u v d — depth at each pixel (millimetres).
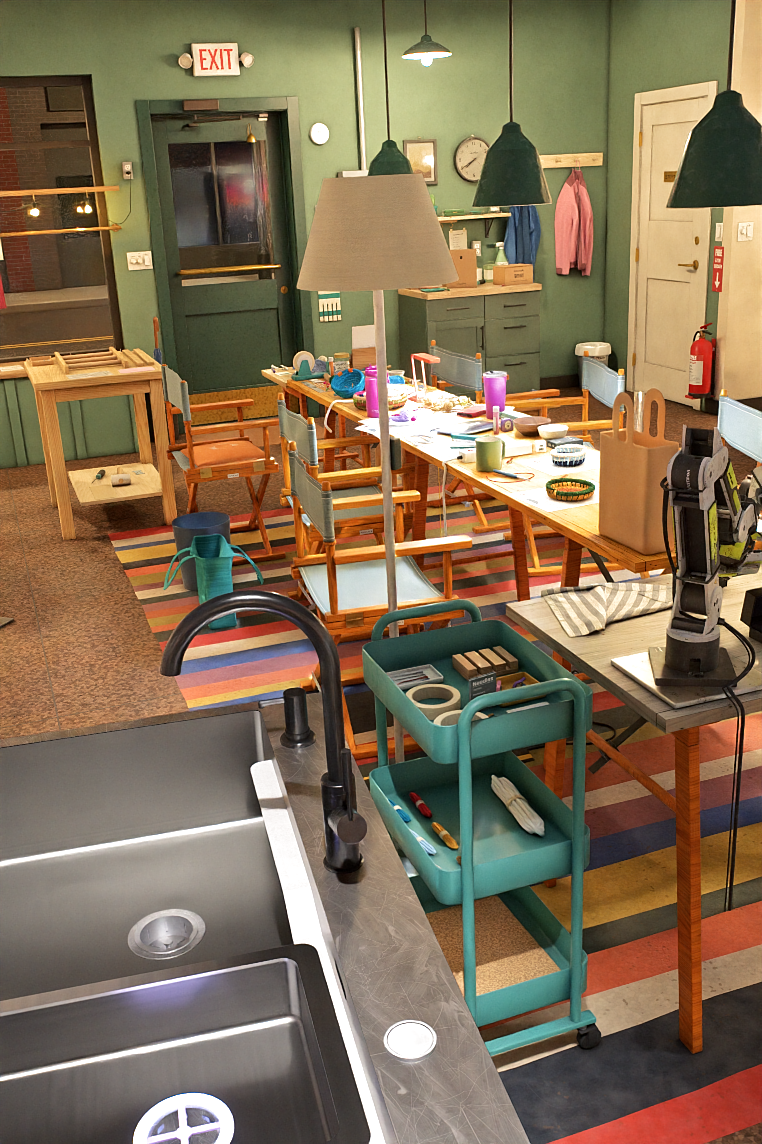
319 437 7500
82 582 4935
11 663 4111
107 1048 1325
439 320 7690
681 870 2069
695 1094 2047
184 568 4735
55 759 1794
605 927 2510
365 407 4400
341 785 1361
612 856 2769
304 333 7939
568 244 8379
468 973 1997
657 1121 1993
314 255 2208
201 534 4640
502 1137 1002
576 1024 2125
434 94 7756
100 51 6957
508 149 3577
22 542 5556
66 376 5396
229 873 1773
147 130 7175
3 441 7060
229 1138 1203
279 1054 1317
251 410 8149
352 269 2151
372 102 7626
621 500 2655
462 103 7843
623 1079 2089
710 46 7046
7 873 1804
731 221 7124
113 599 4707
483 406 4301
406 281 2153
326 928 1328
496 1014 2079
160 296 7518
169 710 3673
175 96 7185
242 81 7297
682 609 1999
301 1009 1352
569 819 2117
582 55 8038
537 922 2343
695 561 1981
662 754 3237
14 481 6770
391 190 2145
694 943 2081
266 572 4939
